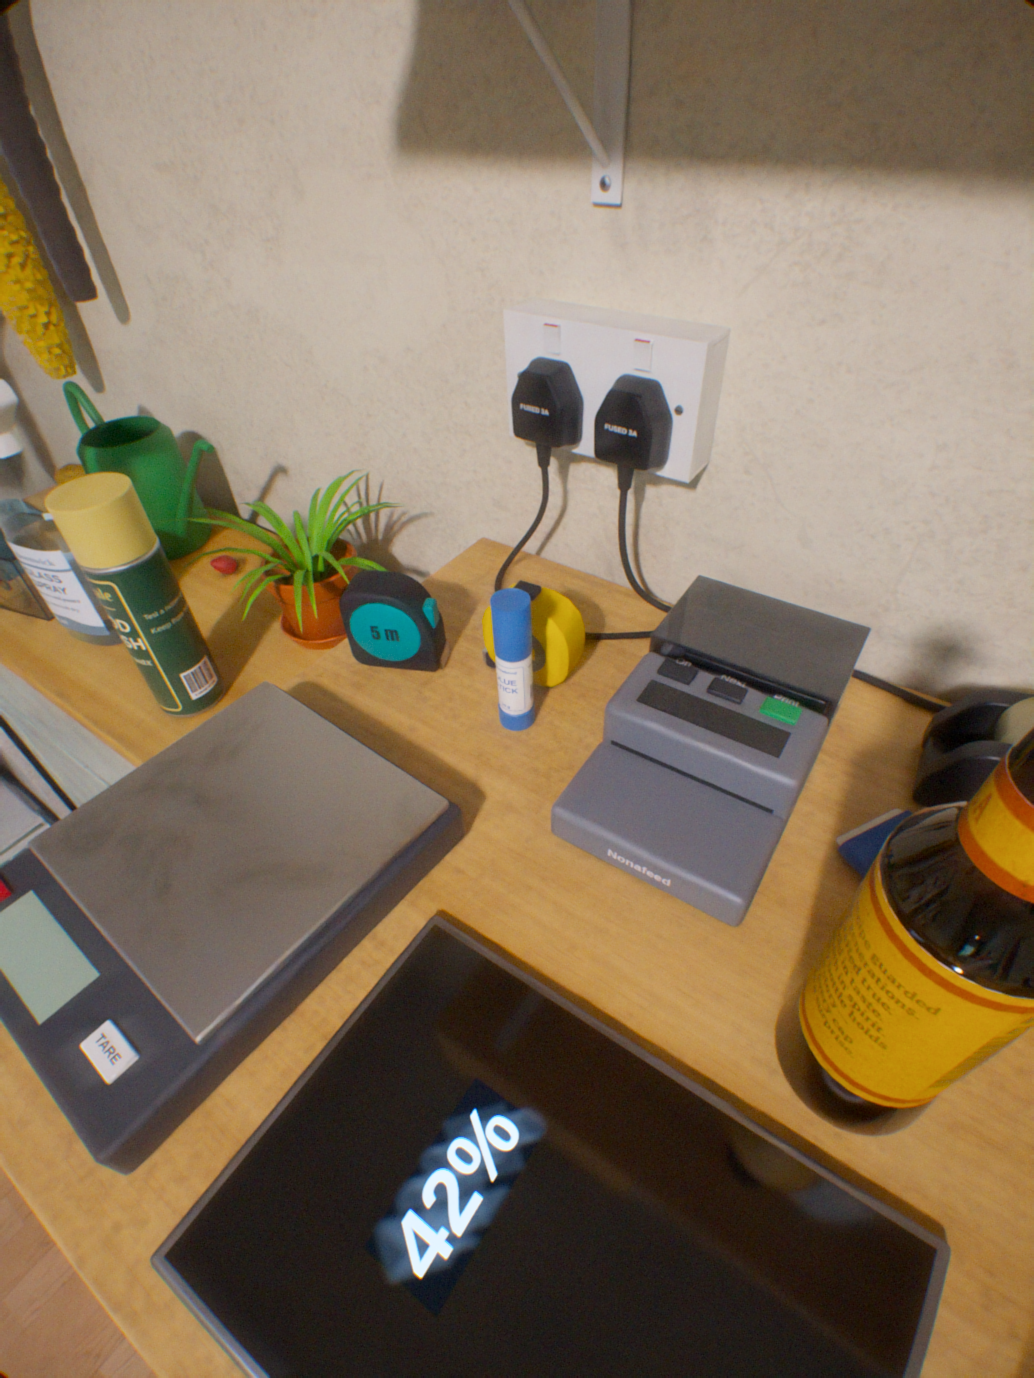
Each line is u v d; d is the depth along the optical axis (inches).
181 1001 11.24
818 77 12.40
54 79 24.01
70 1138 11.03
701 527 19.64
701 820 13.71
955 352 13.70
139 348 31.34
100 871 13.11
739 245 14.82
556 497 22.14
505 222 17.59
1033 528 14.73
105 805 14.27
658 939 13.17
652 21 13.32
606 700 17.93
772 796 13.43
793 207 13.84
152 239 26.19
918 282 13.37
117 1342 34.70
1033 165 11.43
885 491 16.09
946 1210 9.92
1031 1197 9.96
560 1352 8.75
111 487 18.86
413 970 12.58
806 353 15.32
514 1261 9.46
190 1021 11.00
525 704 16.70
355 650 18.79
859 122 12.45
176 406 32.46
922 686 18.52
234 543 31.89
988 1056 8.19
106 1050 10.89
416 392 22.95
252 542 31.88
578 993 12.48
